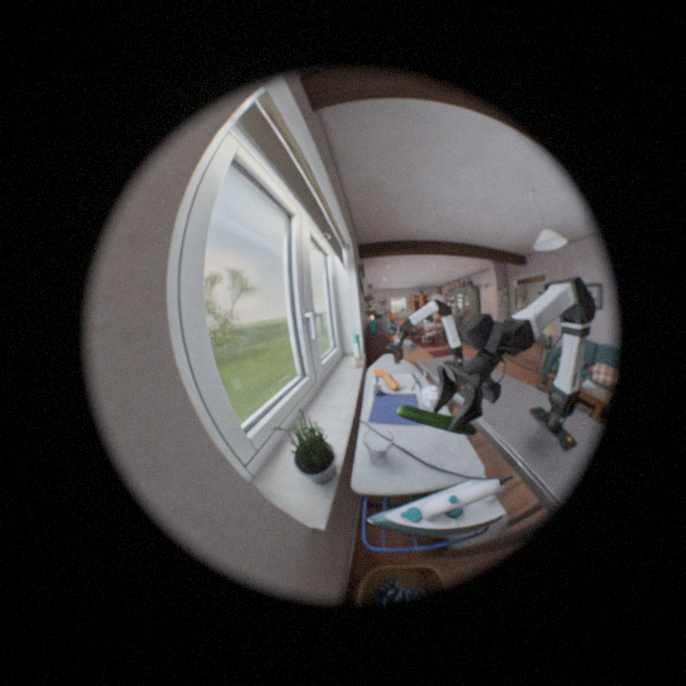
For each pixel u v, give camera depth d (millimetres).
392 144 345
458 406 417
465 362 707
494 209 634
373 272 3545
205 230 138
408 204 964
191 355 144
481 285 2916
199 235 129
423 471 217
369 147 385
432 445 288
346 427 409
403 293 6533
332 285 1104
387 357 1162
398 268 3232
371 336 1560
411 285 5618
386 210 1096
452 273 3414
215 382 186
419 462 246
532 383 975
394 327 805
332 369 950
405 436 351
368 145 370
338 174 620
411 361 3115
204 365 168
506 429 193
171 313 106
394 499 515
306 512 133
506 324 178
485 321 184
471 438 800
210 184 98
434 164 433
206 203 114
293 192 266
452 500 81
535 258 973
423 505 118
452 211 921
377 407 527
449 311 622
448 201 791
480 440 730
